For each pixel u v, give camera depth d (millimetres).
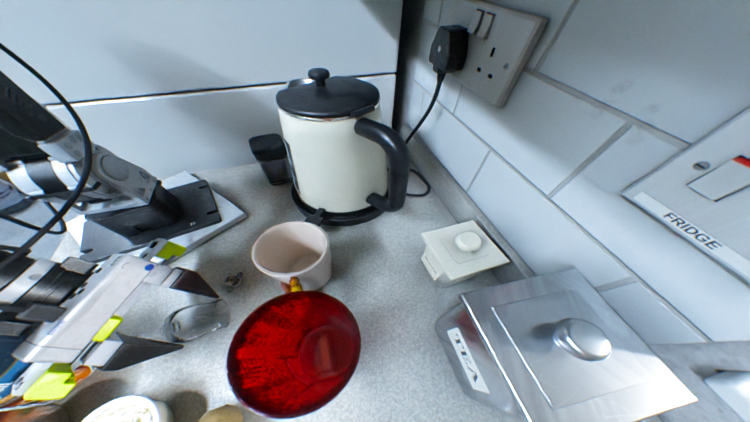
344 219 392
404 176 279
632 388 153
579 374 157
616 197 187
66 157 251
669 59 142
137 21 308
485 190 335
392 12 365
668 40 140
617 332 174
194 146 474
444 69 293
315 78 272
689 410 186
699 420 181
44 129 238
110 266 201
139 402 228
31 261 200
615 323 178
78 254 373
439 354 285
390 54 416
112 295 194
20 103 224
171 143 457
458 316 215
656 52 146
